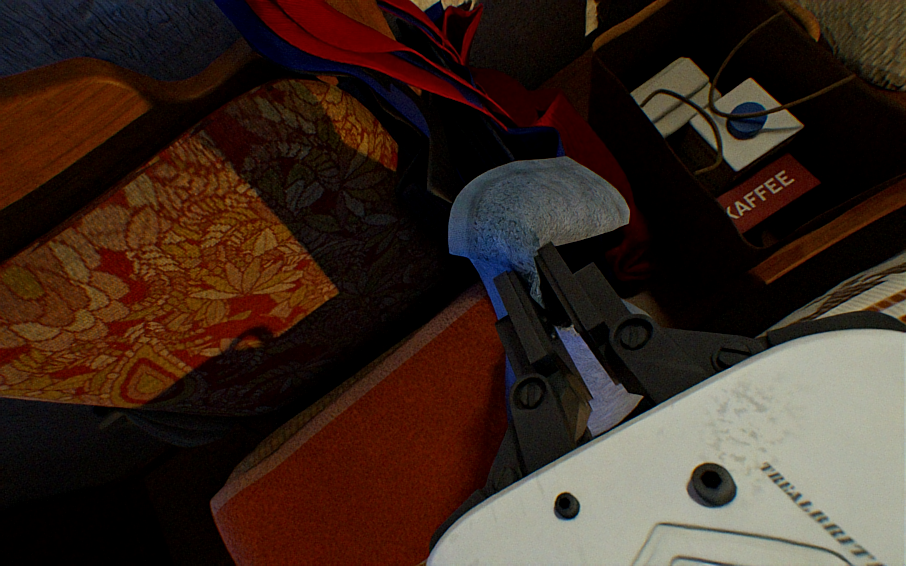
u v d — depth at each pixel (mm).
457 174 496
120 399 496
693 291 659
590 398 153
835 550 75
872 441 80
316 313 557
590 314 136
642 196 646
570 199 200
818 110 522
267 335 540
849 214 670
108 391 474
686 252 610
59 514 1120
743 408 91
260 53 361
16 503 1084
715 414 92
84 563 1107
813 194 600
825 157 550
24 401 801
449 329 634
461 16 609
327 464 631
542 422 128
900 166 493
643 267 658
